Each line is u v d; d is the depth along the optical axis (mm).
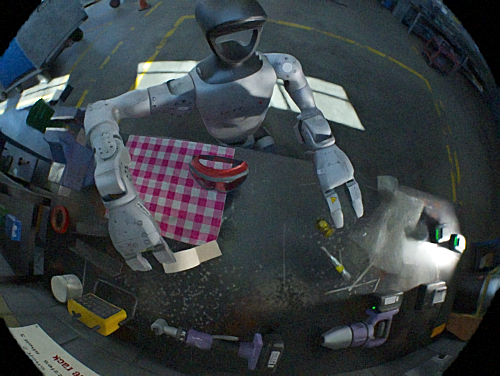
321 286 498
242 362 438
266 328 469
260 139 810
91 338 367
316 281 502
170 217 542
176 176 571
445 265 488
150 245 292
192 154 587
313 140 377
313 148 382
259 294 495
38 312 297
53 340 235
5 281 249
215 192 558
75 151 471
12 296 233
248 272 510
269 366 376
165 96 378
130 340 443
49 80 1871
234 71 382
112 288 486
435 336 396
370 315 435
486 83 1401
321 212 549
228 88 402
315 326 467
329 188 380
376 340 399
